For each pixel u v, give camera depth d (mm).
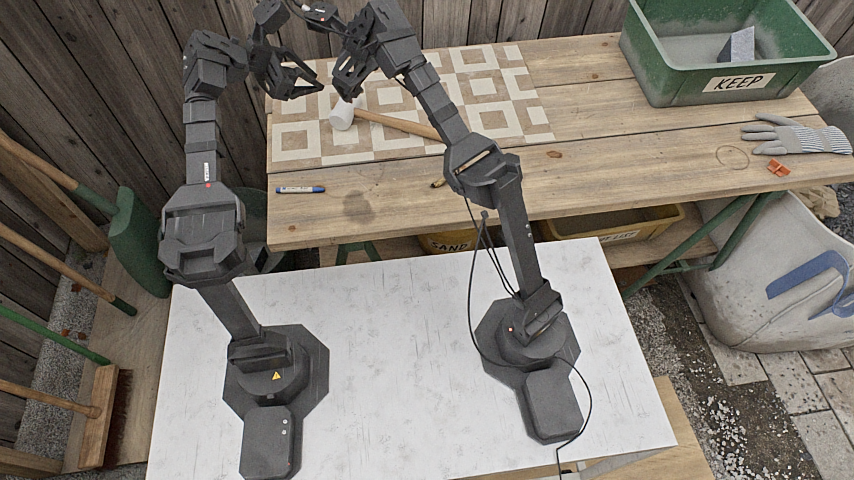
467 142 787
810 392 1723
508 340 942
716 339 1825
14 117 1518
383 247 1672
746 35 1367
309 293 1081
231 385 964
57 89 1459
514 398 964
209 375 983
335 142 1253
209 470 891
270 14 755
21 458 1394
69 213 1777
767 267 1510
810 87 1806
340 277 1103
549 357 915
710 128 1294
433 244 1557
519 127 1287
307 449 911
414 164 1219
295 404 946
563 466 1582
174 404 952
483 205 764
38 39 1323
